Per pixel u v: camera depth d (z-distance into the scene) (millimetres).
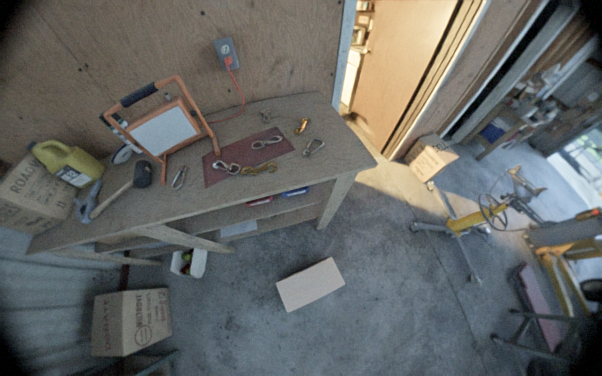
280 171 392
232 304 881
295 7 349
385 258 1030
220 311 847
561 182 1249
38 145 202
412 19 670
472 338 572
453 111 1171
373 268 998
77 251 402
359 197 1342
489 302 681
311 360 674
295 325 810
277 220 945
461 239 1029
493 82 2386
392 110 1243
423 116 1035
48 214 238
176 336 707
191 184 379
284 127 498
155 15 239
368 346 697
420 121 1087
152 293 736
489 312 638
